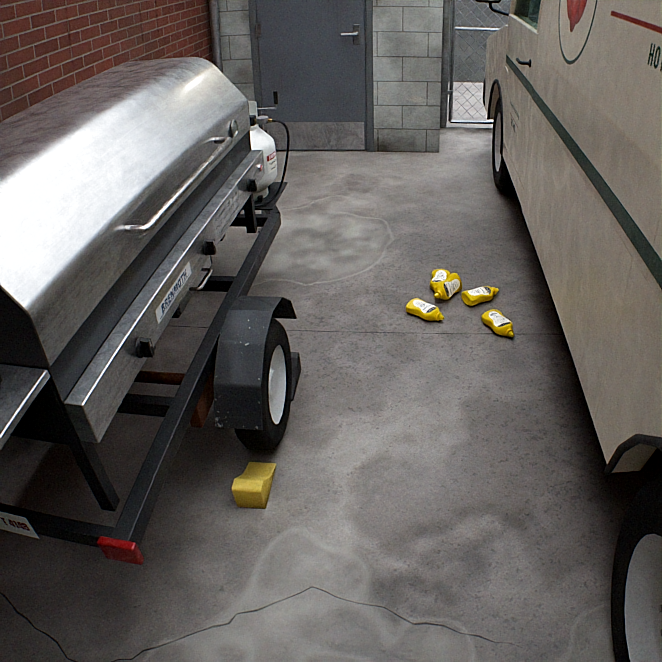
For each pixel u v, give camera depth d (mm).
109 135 1406
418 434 2125
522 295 2989
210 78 2105
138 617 1376
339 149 4941
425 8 4372
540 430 2148
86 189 1227
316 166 4611
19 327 931
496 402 2285
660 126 1185
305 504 1819
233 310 1842
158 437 1445
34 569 1442
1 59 1935
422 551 1676
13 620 1271
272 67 4584
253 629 1400
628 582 1316
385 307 2868
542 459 2018
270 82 4645
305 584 1551
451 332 2697
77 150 1268
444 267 3227
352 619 1457
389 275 3139
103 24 2748
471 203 4013
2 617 1270
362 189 4196
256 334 1768
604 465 1985
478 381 2397
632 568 1312
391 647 1383
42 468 1819
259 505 1778
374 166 4625
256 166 2297
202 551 1618
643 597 1284
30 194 1066
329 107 4761
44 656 1198
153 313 1376
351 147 4933
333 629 1425
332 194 4107
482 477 1946
